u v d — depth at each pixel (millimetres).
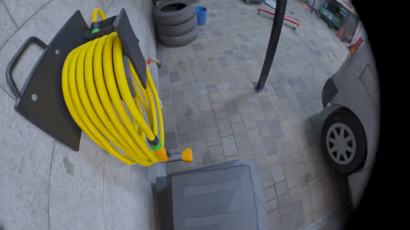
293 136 1202
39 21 223
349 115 655
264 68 1308
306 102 1338
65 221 213
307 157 1061
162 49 2164
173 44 2104
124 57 284
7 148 143
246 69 1714
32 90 207
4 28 131
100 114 298
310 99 1342
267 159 1165
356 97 542
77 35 364
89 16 453
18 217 114
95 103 285
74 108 298
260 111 1410
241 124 1386
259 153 1212
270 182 1057
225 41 2047
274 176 1074
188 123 1495
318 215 740
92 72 283
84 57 293
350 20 1248
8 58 154
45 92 241
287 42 1877
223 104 1529
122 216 436
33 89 209
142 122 330
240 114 1439
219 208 425
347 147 679
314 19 2228
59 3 283
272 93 1485
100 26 456
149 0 2479
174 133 1464
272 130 1286
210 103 1565
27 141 190
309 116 1252
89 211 299
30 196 159
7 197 112
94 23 420
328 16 1896
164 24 1850
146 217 628
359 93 508
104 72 270
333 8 1624
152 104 659
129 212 492
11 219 99
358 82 506
